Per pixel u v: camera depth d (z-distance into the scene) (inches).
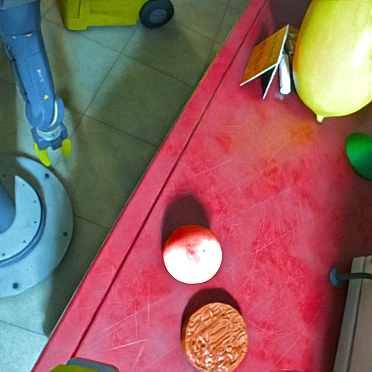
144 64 62.21
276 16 21.51
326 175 17.09
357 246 16.02
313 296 13.86
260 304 12.78
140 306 11.08
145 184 12.94
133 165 53.08
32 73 24.50
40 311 40.04
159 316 11.18
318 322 13.45
